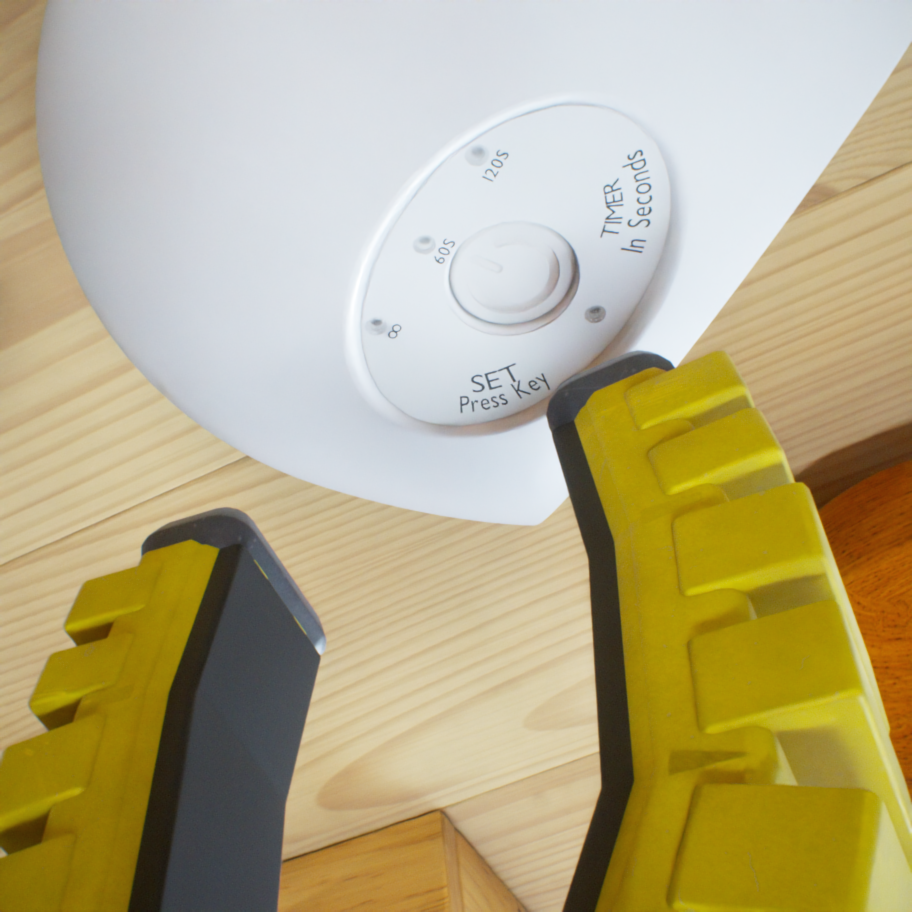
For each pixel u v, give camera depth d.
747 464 0.112
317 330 0.209
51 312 0.279
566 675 0.381
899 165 0.276
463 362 0.219
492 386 0.223
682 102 0.191
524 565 0.347
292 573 0.340
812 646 0.093
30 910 0.106
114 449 0.306
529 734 0.398
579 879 0.089
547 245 0.206
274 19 0.180
